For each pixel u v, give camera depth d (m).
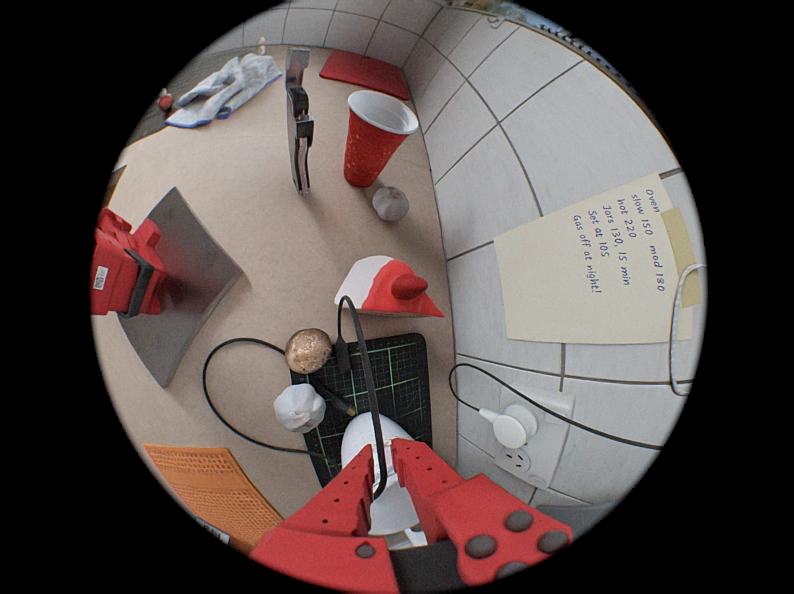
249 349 0.137
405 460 0.053
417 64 0.278
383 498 0.067
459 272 0.241
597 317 0.088
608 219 0.075
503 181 0.163
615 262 0.074
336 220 0.198
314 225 0.185
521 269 0.155
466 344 0.229
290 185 0.176
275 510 0.090
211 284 0.118
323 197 0.194
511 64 0.093
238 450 0.102
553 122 0.091
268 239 0.160
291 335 0.159
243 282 0.143
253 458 0.108
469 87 0.167
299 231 0.177
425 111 0.283
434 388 0.225
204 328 0.116
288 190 0.175
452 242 0.252
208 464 0.073
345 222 0.203
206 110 0.091
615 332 0.073
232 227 0.141
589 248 0.093
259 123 0.157
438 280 0.255
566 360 0.110
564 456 0.083
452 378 0.242
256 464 0.107
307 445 0.139
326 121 0.208
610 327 0.078
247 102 0.143
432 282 0.249
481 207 0.197
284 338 0.155
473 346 0.217
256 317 0.145
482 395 0.196
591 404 0.080
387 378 0.195
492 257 0.189
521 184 0.143
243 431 0.113
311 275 0.177
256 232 0.154
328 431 0.154
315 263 0.181
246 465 0.100
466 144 0.203
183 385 0.090
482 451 0.181
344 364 0.163
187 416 0.082
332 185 0.201
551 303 0.127
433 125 0.266
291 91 0.067
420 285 0.120
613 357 0.072
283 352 0.148
